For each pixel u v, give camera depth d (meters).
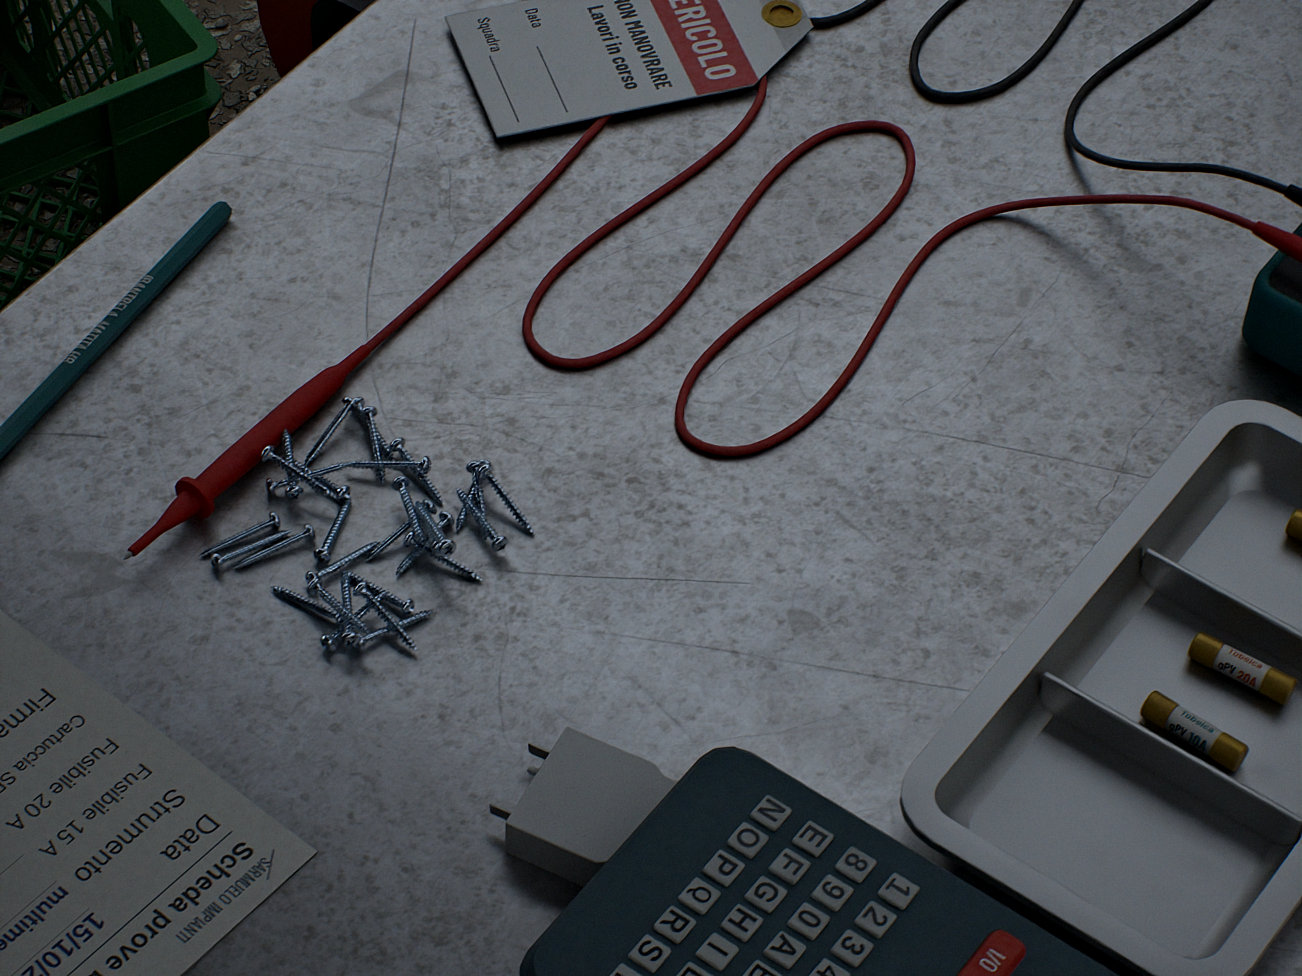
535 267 1.261
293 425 1.195
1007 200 1.294
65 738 1.109
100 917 1.064
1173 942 1.070
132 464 1.190
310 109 1.314
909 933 0.999
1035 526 1.186
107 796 1.094
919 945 0.996
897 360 1.237
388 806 1.097
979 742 1.098
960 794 1.099
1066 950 0.997
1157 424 1.220
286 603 1.151
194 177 1.286
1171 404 1.227
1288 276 1.225
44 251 2.223
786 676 1.138
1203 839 1.097
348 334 1.235
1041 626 1.125
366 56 1.335
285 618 1.147
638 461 1.199
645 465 1.198
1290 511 1.191
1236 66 1.350
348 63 1.332
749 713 1.127
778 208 1.287
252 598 1.152
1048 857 1.090
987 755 1.108
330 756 1.109
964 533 1.183
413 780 1.104
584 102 1.315
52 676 1.126
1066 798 1.105
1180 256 1.278
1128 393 1.230
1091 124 1.325
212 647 1.137
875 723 1.126
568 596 1.158
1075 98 1.329
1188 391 1.232
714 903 1.003
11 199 2.254
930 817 1.072
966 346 1.243
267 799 1.097
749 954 0.992
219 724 1.116
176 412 1.207
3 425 1.191
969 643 1.150
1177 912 1.077
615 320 1.245
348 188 1.285
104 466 1.189
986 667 1.144
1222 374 1.238
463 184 1.289
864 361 1.236
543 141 1.307
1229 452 1.194
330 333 1.235
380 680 1.131
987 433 1.214
